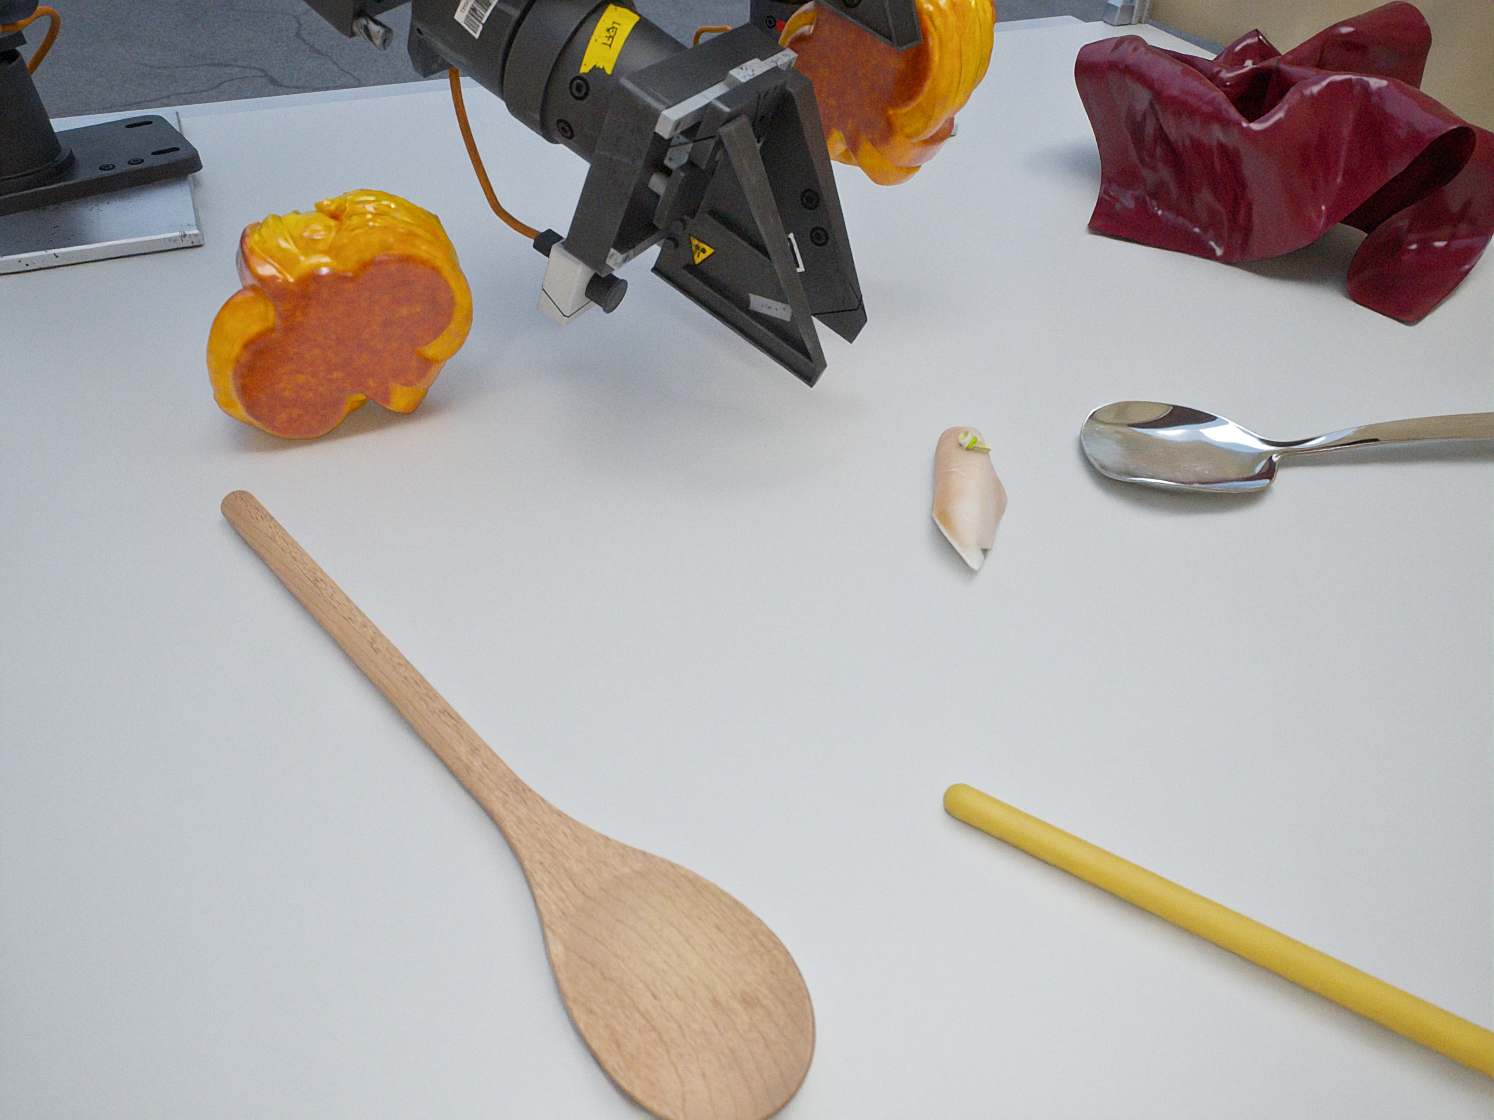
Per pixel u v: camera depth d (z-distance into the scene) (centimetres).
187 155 58.2
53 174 55.1
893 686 35.0
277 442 42.9
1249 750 33.8
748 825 30.8
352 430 43.7
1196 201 60.2
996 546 40.5
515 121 69.2
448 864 29.3
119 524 38.8
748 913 27.2
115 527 38.7
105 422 43.2
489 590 37.3
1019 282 56.4
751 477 42.8
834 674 35.2
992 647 36.5
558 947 26.5
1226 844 31.1
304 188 60.2
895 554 39.8
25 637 34.6
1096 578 39.4
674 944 27.2
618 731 33.0
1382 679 36.4
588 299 45.1
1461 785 33.2
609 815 30.8
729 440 44.6
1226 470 44.6
